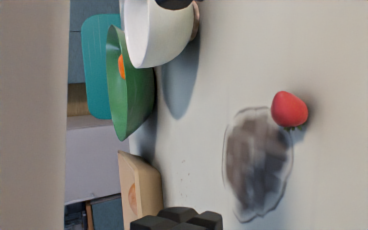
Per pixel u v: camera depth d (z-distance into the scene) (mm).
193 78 330
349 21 141
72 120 2174
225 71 260
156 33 251
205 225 57
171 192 460
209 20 279
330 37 152
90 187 1954
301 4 169
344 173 153
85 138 1881
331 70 154
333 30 150
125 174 649
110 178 2010
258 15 207
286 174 196
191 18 278
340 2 145
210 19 276
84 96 2416
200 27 299
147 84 442
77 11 1860
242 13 225
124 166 647
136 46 343
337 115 153
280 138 197
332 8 149
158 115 487
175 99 396
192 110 342
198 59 312
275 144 203
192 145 354
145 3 337
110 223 2076
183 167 394
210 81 290
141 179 472
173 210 66
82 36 859
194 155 351
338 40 148
